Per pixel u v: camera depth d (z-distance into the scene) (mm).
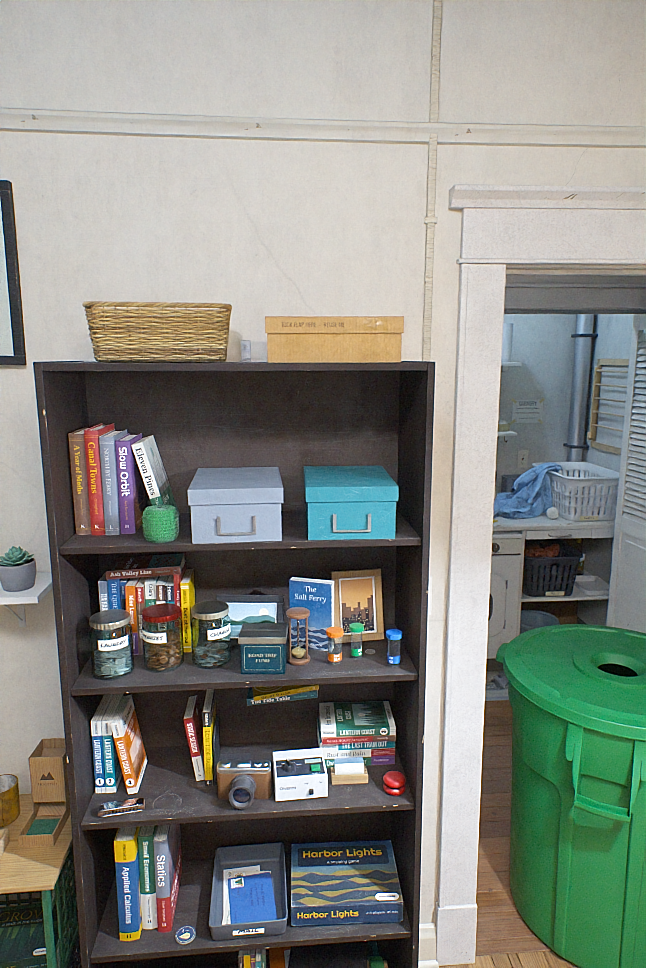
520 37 1552
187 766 1687
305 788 1553
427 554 1418
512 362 3907
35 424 1627
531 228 1617
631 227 1637
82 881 1499
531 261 1626
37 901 1808
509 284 3075
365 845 1810
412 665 1524
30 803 1726
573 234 1628
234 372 1598
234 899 1698
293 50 1516
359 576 1647
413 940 1606
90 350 1604
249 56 1510
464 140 1574
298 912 1616
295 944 1594
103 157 1525
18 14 1457
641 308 3187
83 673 1490
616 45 1573
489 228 1608
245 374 1601
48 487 1322
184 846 1837
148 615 1478
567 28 1557
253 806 1538
